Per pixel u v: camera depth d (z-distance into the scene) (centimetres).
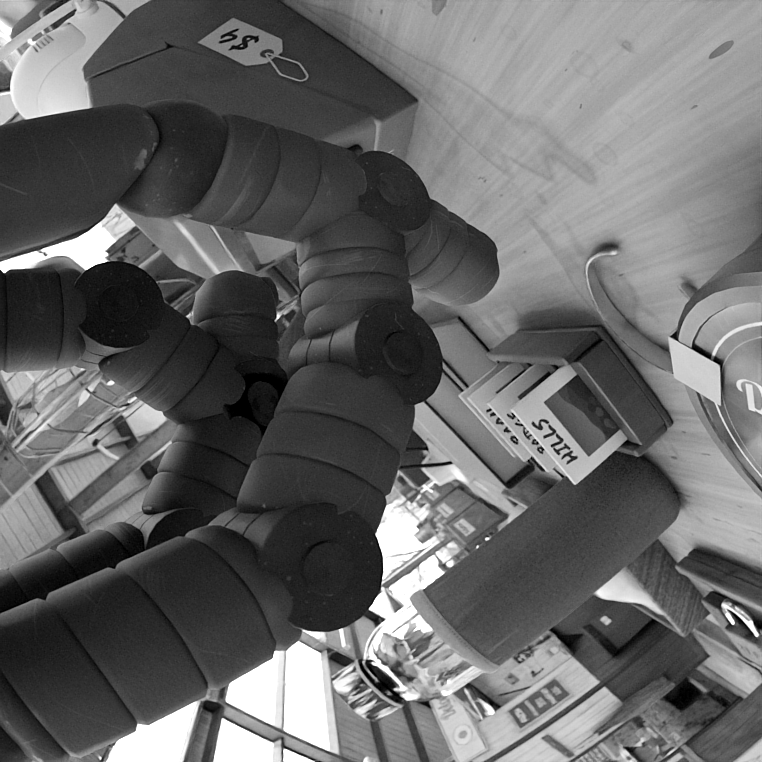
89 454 1045.1
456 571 34.1
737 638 33.9
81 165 6.0
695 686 600.5
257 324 11.8
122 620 5.5
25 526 683.9
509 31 14.5
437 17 16.3
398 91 22.3
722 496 27.9
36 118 5.9
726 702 521.9
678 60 10.8
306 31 22.4
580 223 20.9
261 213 8.4
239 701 901.8
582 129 16.2
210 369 10.9
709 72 10.3
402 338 8.8
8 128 5.5
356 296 8.7
